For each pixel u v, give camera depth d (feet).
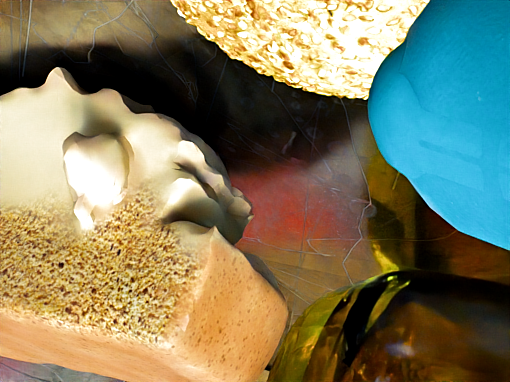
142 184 0.993
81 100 1.043
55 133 1.048
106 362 1.050
